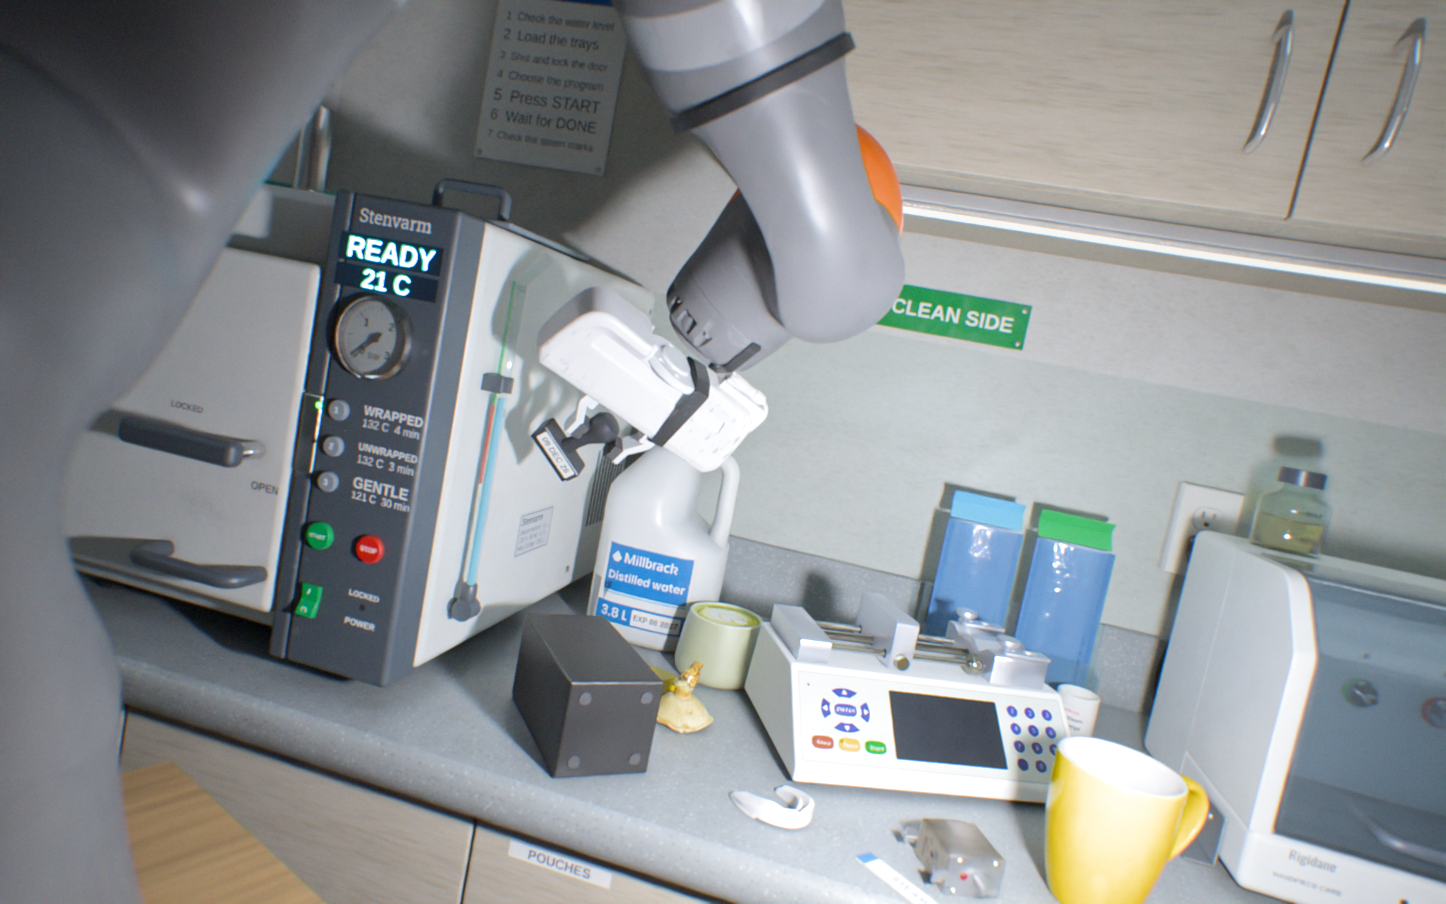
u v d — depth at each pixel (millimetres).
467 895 670
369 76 1312
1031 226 869
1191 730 823
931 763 744
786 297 595
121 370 344
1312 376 1048
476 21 1269
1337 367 1042
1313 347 1047
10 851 339
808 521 1196
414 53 1294
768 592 1193
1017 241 1067
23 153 290
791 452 1196
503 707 758
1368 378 1036
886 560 1174
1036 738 787
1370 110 734
